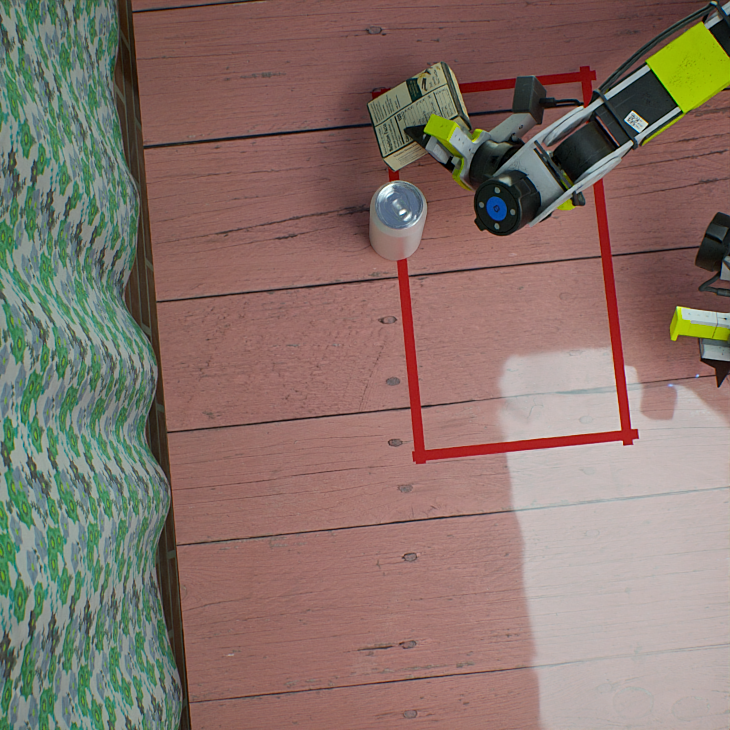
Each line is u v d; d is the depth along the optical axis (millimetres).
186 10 1500
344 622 1417
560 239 1469
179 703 1383
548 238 1469
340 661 1412
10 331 852
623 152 1224
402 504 1433
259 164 1478
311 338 1455
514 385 1449
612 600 1421
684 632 1417
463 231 1470
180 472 1437
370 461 1438
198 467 1437
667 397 1447
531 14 1500
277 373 1450
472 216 1472
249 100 1487
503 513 1432
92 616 1044
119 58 1728
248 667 1411
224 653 1413
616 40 1497
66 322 1041
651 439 1442
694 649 1415
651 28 1498
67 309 1084
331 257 1466
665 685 1410
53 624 898
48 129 1048
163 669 1338
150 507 1298
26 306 921
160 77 1490
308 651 1414
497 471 1437
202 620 1417
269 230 1469
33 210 1009
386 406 1446
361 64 1493
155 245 1467
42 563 867
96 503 1061
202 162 1479
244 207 1472
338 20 1499
